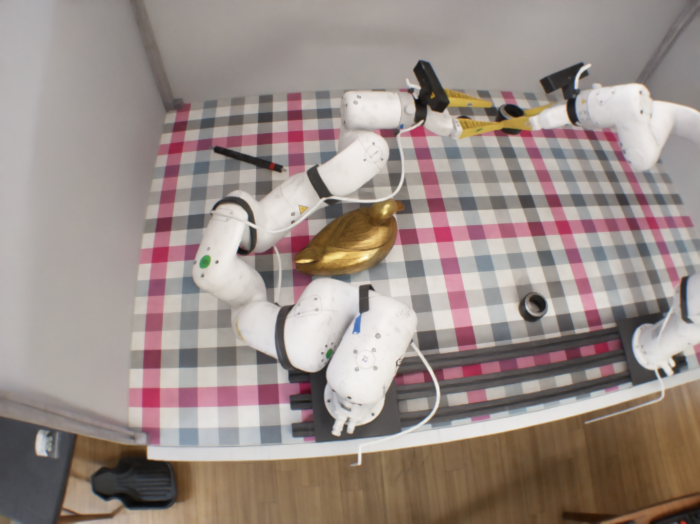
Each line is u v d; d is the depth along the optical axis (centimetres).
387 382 61.9
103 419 74.7
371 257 99.2
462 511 149.5
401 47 122.5
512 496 152.0
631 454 158.7
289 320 68.2
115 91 89.1
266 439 86.7
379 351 61.4
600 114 64.5
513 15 112.1
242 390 91.4
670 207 122.0
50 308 61.3
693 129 59.2
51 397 57.5
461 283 105.7
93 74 76.7
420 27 116.1
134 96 101.6
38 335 56.6
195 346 95.3
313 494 151.4
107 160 86.9
